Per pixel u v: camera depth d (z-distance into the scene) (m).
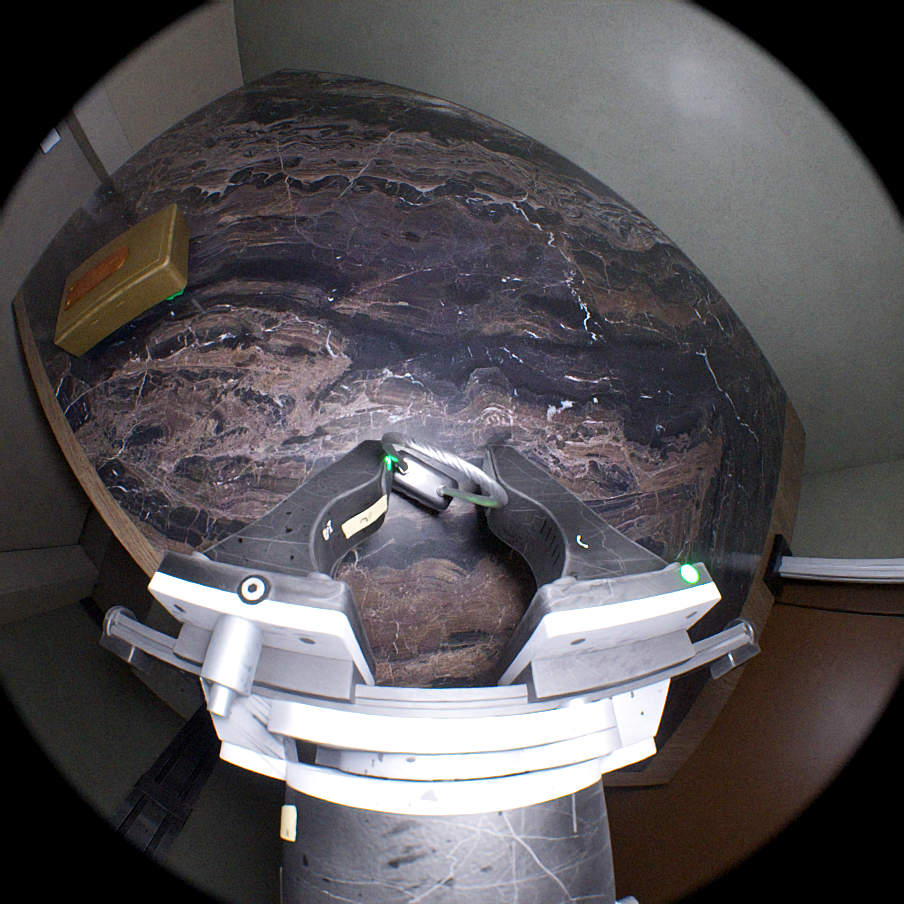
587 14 0.082
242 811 0.381
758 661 0.294
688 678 0.192
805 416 0.324
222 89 0.245
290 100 0.199
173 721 0.537
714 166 0.177
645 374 0.215
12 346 0.206
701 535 0.209
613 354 0.211
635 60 0.116
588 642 0.050
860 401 0.204
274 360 0.165
